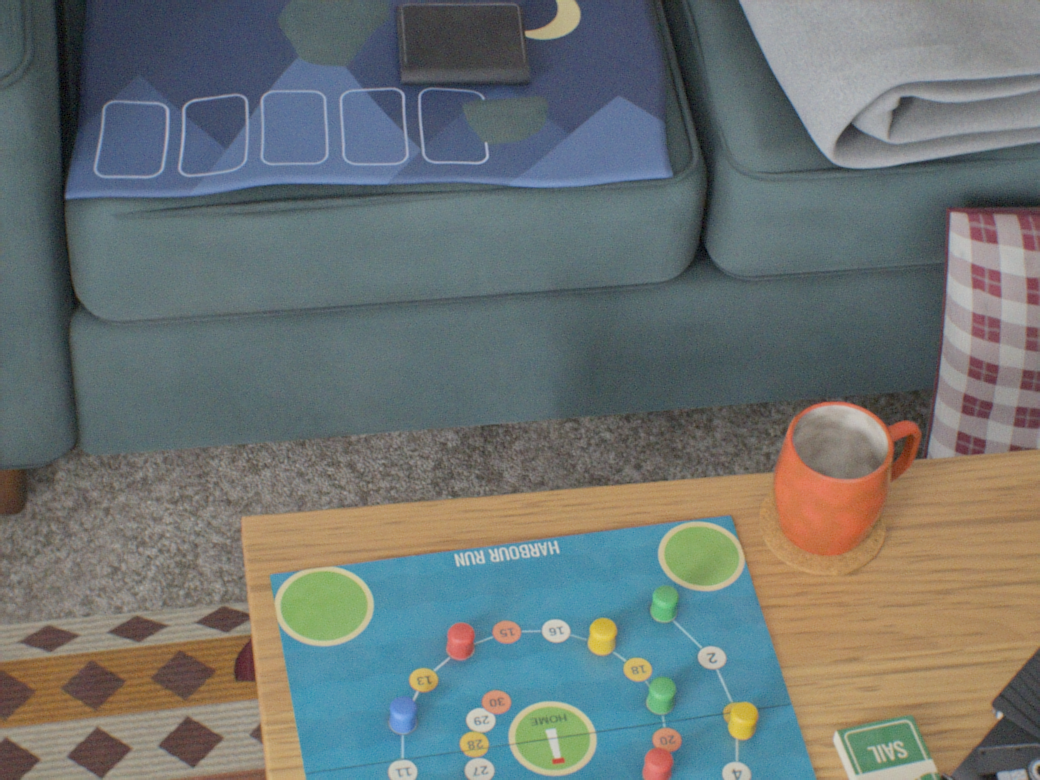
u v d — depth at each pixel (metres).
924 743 1.865
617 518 2.001
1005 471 2.054
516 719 1.873
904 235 2.321
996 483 2.046
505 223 2.238
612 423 2.639
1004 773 1.861
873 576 1.979
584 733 1.869
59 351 2.296
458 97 2.275
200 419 2.397
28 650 2.414
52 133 2.136
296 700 1.873
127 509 2.532
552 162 2.226
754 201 2.268
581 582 1.956
